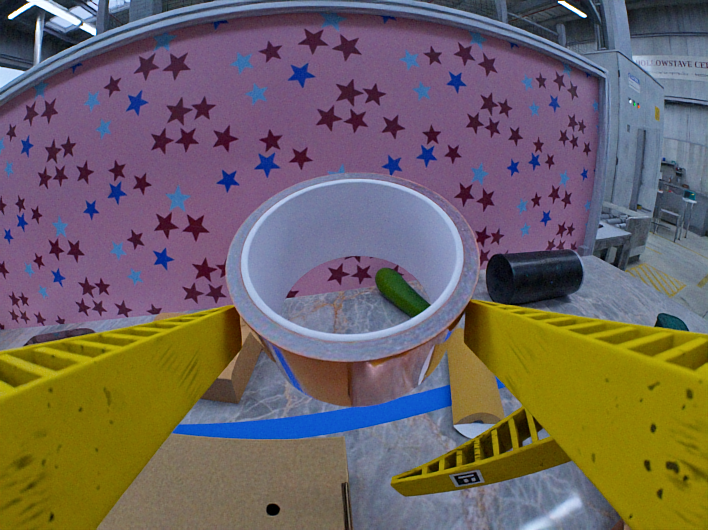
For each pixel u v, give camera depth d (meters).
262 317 0.086
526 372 0.062
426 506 0.214
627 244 1.279
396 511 0.213
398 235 0.146
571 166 0.621
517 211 0.636
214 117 0.430
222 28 0.365
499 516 0.189
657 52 3.084
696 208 3.222
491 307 0.085
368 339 0.080
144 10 1.052
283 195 0.127
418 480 0.111
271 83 0.429
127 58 0.338
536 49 0.466
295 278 0.156
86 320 0.508
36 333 0.447
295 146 0.484
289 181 0.507
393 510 0.214
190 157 0.448
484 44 0.458
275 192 0.509
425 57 0.456
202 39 0.364
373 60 0.444
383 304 0.561
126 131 0.395
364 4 0.371
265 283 0.125
